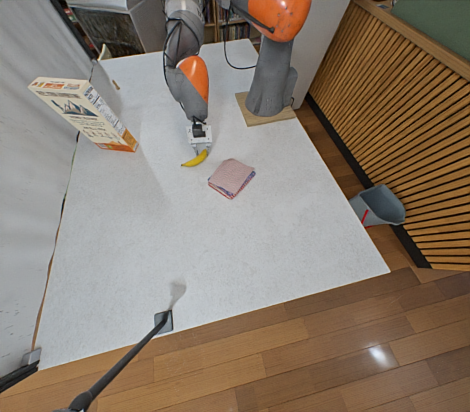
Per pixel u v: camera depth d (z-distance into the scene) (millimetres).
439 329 1080
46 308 503
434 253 1110
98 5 1315
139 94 944
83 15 1429
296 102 1919
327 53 1612
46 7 805
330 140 1796
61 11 871
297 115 1977
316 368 1015
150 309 495
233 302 497
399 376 990
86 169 725
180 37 486
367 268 528
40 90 494
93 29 1512
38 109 647
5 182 492
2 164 490
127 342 463
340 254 548
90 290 521
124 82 998
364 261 537
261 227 594
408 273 1225
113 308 498
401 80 1093
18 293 460
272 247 563
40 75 683
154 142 783
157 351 1069
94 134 669
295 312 1140
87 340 467
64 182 680
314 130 1865
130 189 675
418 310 1127
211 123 828
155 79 1003
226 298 502
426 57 949
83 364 1050
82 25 1523
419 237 1176
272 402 957
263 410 944
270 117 811
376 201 1357
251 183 673
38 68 681
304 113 1989
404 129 1138
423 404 939
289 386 984
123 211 634
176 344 1081
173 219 615
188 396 976
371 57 1231
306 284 513
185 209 631
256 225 597
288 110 829
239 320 1128
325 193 645
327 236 574
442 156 972
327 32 1319
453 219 983
